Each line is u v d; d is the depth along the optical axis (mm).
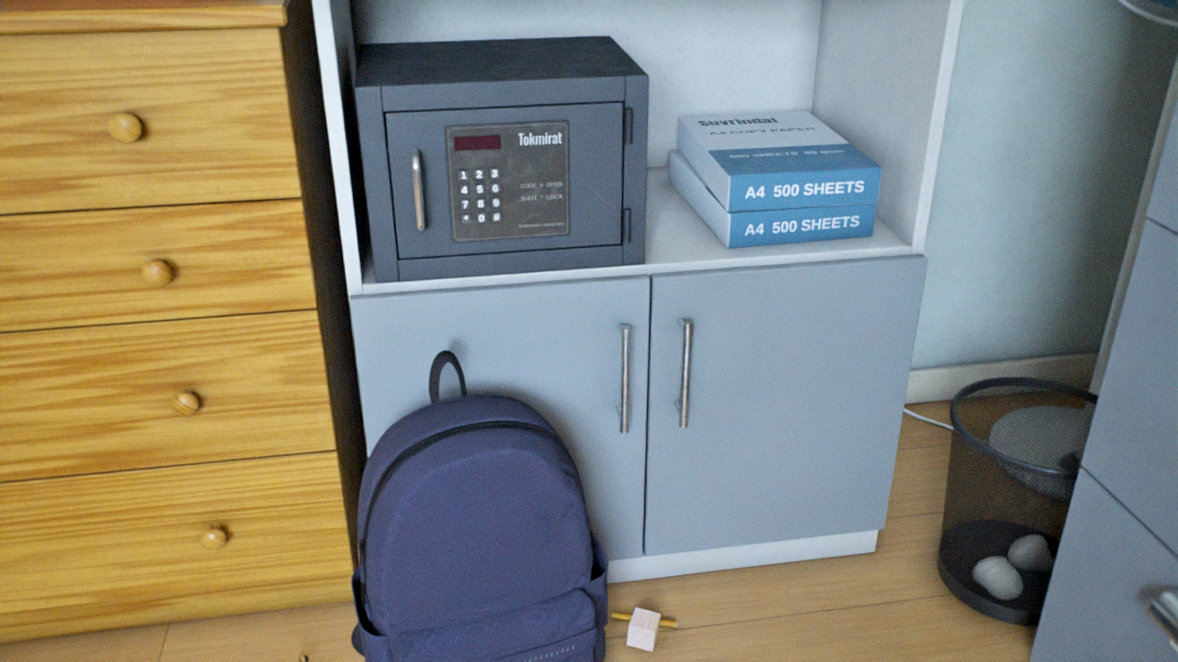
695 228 1453
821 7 1634
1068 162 1877
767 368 1417
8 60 1101
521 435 1184
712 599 1541
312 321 1299
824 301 1384
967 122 1805
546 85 1206
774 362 1414
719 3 1602
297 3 1336
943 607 1526
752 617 1506
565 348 1347
